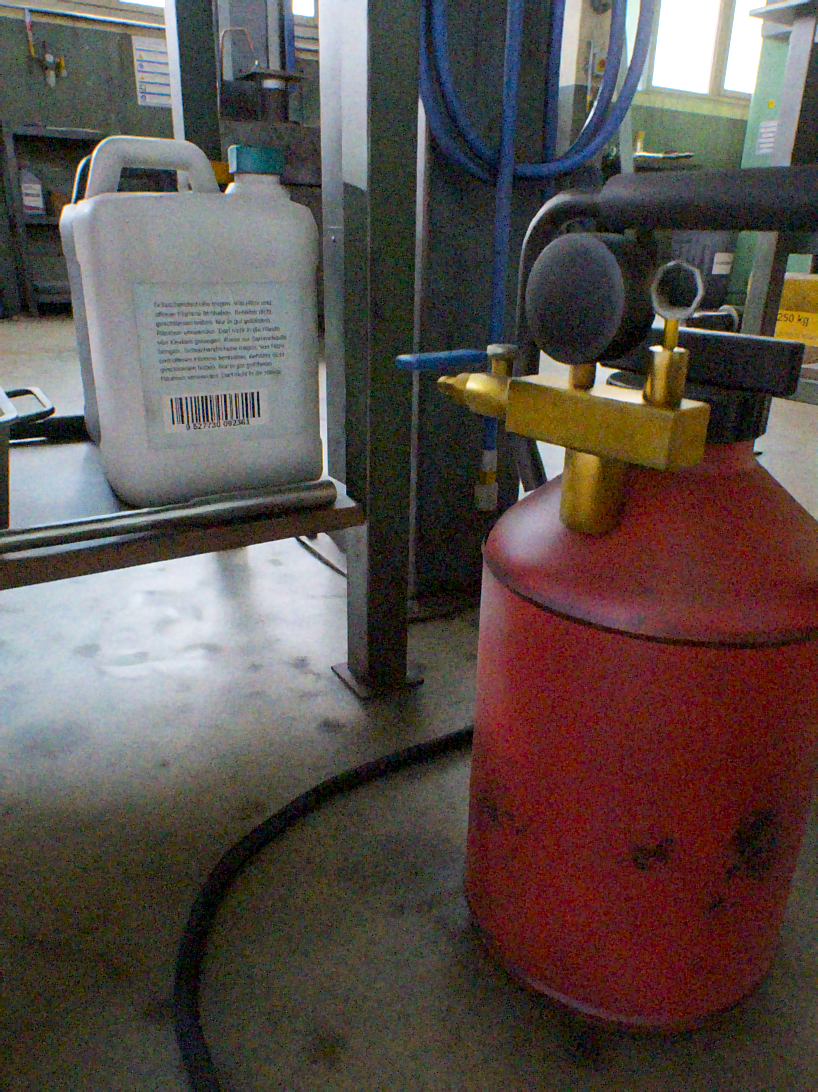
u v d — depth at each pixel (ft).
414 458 2.915
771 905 1.351
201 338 2.100
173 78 3.078
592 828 1.260
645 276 1.064
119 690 2.498
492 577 1.328
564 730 1.234
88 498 2.301
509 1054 1.412
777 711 1.158
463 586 3.207
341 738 2.285
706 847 1.230
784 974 1.578
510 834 1.389
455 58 2.475
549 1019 1.477
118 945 1.610
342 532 2.501
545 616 1.204
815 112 4.724
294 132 10.586
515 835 1.377
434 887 1.770
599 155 17.463
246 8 11.195
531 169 2.500
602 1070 1.388
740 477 1.216
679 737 1.159
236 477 2.269
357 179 2.022
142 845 1.872
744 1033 1.459
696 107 19.922
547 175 2.520
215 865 1.818
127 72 13.320
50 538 1.890
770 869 1.298
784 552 1.166
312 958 1.590
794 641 1.113
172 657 2.698
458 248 2.695
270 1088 1.347
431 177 2.561
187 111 3.060
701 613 1.105
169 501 2.208
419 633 2.898
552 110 2.595
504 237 2.515
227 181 2.699
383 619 2.454
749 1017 1.489
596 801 1.240
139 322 2.020
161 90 13.661
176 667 2.637
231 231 2.044
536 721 1.271
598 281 1.063
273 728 2.324
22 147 12.894
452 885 1.777
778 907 1.381
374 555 2.358
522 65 2.601
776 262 4.965
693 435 1.057
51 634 2.832
